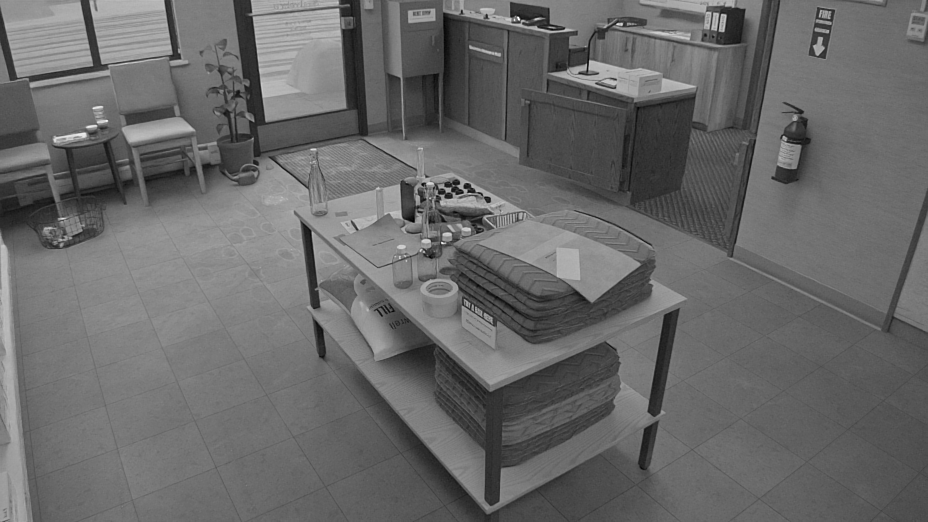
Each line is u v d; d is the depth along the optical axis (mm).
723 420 2618
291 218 4349
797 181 3370
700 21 6328
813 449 2463
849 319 3278
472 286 1999
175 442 2489
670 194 4749
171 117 4945
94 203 4604
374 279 2153
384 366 2504
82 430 2531
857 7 2859
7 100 4144
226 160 5031
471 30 5440
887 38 2789
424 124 6246
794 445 2484
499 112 5431
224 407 2676
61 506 2186
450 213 2506
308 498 2260
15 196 4225
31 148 4206
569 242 2010
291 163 5290
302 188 4824
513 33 5005
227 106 4790
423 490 2300
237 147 4958
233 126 5252
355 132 5952
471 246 1999
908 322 3059
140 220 4332
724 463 2408
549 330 1835
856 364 2940
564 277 1834
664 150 4550
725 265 3790
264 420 2611
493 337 1783
